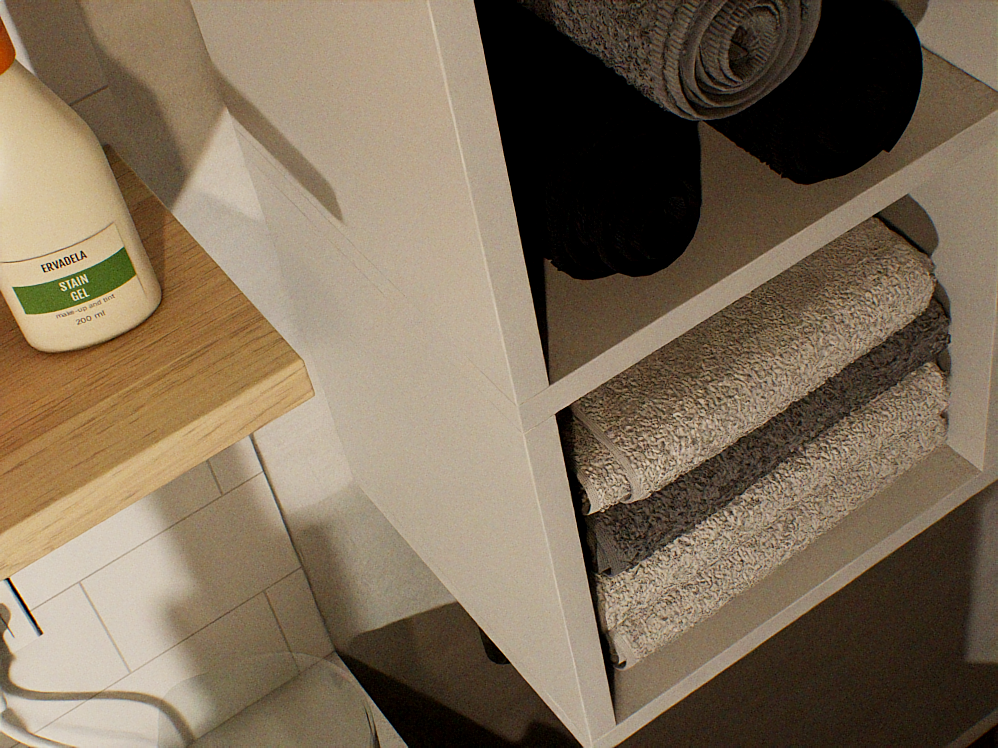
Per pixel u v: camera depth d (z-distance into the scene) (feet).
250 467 3.431
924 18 2.741
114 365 2.444
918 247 3.103
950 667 6.062
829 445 3.080
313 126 2.531
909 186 2.633
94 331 2.452
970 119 2.648
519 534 2.735
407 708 4.275
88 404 2.398
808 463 3.066
